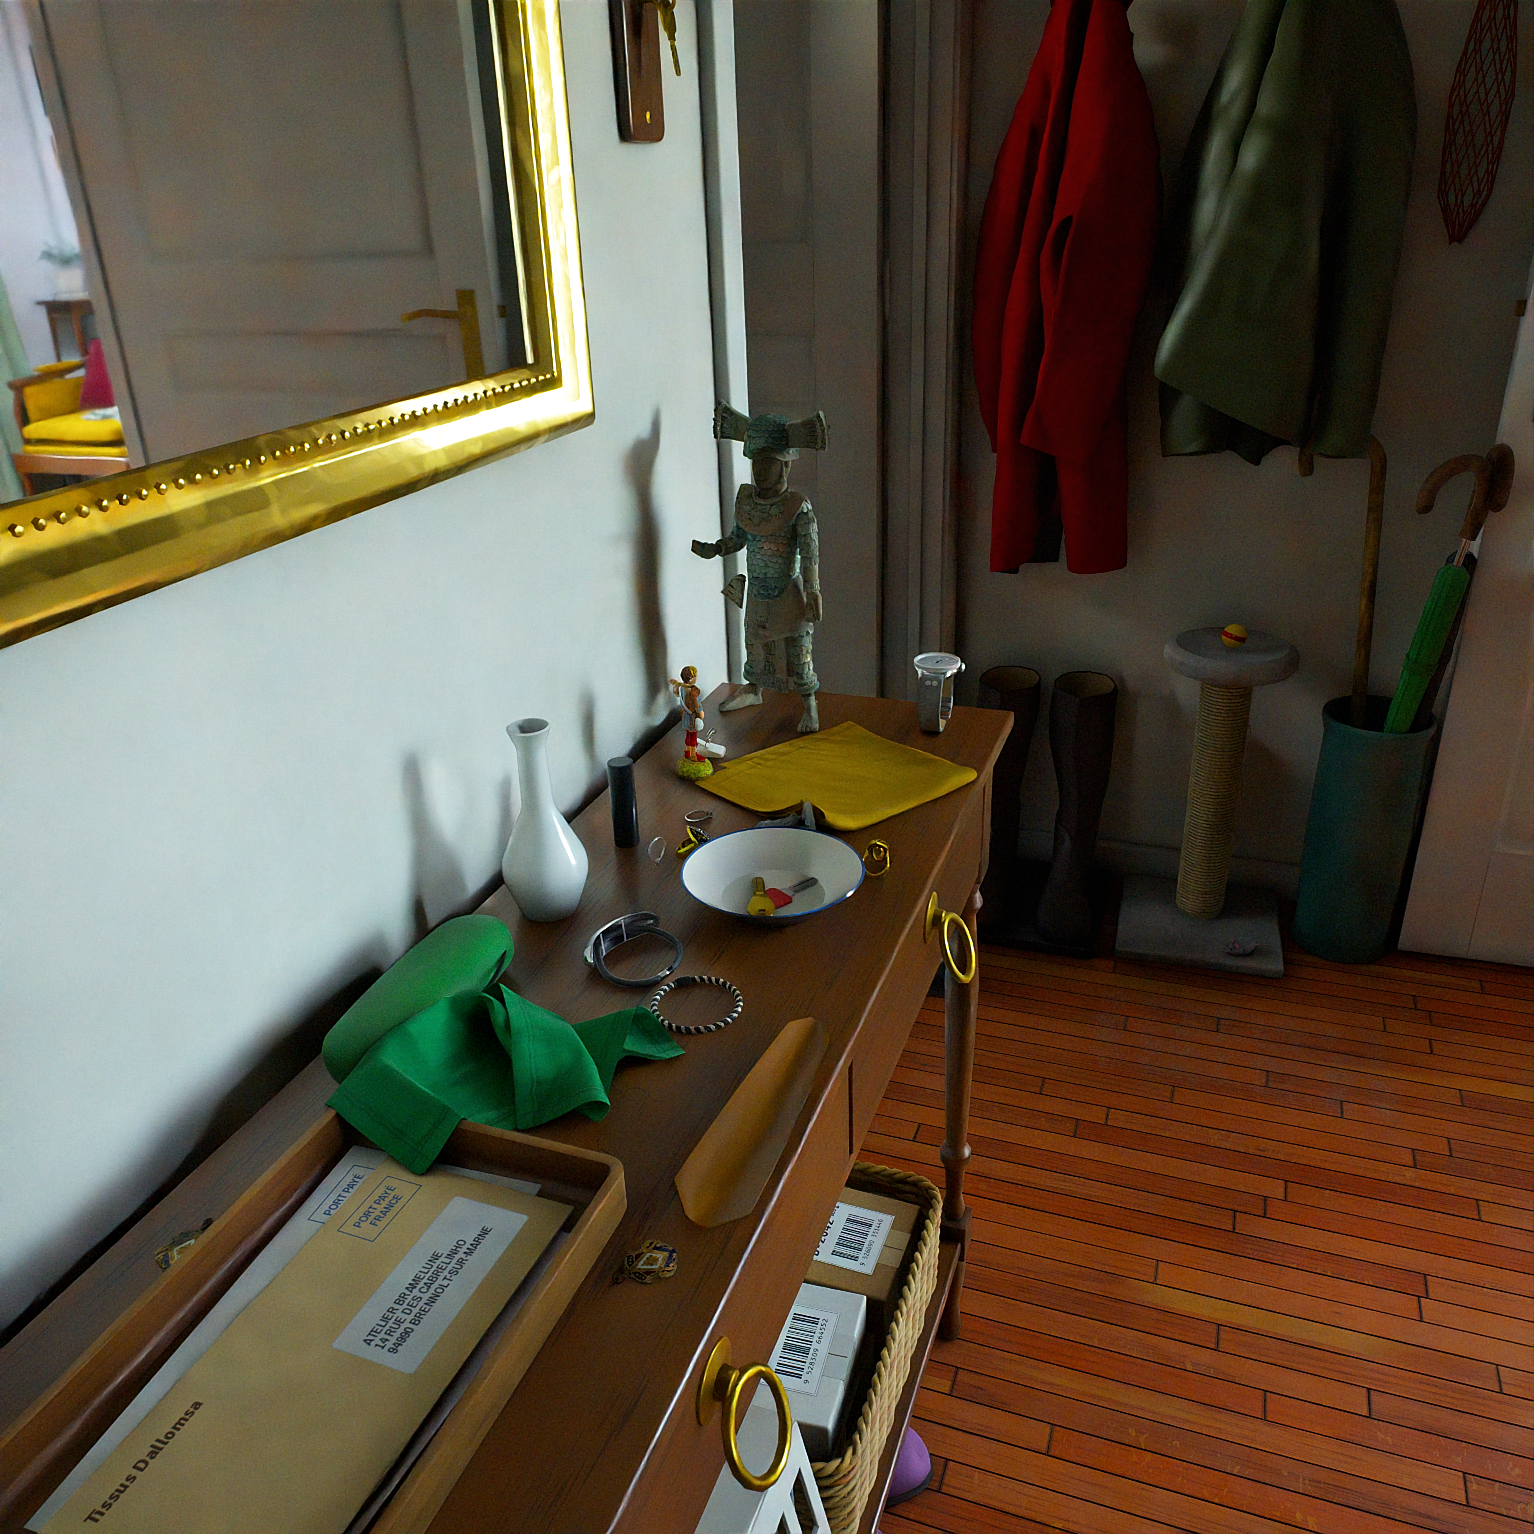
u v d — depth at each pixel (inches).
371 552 30.71
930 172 80.36
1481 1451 53.34
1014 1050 79.20
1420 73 71.87
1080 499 81.97
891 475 89.27
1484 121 69.81
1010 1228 65.78
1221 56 74.88
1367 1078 75.50
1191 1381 57.03
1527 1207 65.70
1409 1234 64.37
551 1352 21.91
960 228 81.98
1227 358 73.76
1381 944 86.29
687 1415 23.53
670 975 32.32
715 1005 31.06
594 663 42.34
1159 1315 60.40
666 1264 23.56
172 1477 19.44
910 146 80.15
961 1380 57.54
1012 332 79.36
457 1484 19.71
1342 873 83.82
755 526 44.22
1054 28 73.71
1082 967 87.19
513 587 37.00
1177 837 95.90
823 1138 30.60
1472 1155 69.32
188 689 25.74
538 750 33.26
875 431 86.63
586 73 37.44
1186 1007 82.59
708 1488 25.52
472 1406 19.73
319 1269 23.17
